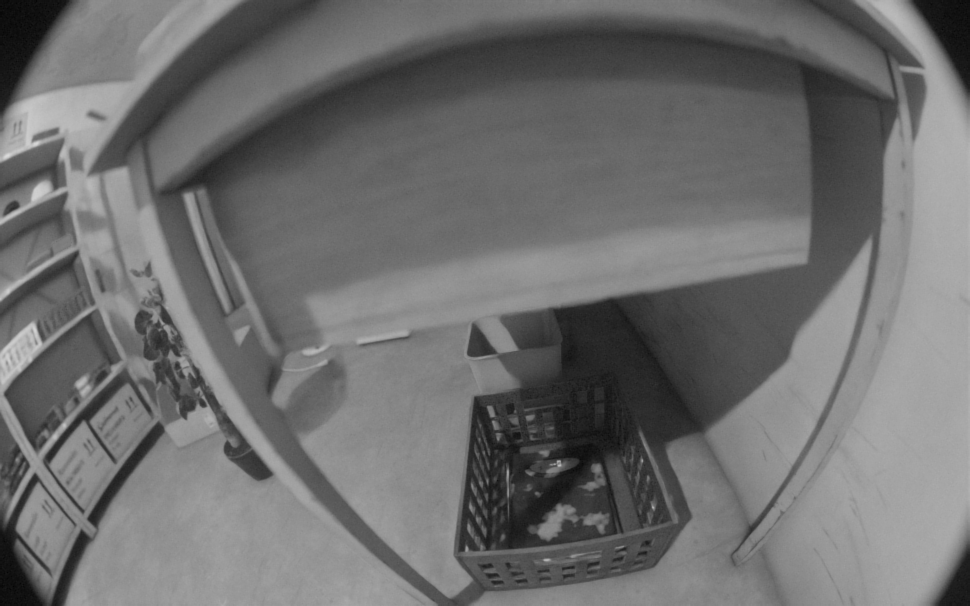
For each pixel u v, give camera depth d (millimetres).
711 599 371
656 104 160
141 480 852
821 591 189
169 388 705
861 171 172
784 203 178
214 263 3161
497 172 187
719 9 81
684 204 189
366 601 518
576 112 167
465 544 480
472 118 172
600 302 1565
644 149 175
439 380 1269
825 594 176
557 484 693
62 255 566
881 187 148
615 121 168
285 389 1434
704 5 82
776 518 317
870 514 156
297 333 246
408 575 372
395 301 230
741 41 96
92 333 941
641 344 1186
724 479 604
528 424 921
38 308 485
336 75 112
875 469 172
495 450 888
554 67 155
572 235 204
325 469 923
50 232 540
